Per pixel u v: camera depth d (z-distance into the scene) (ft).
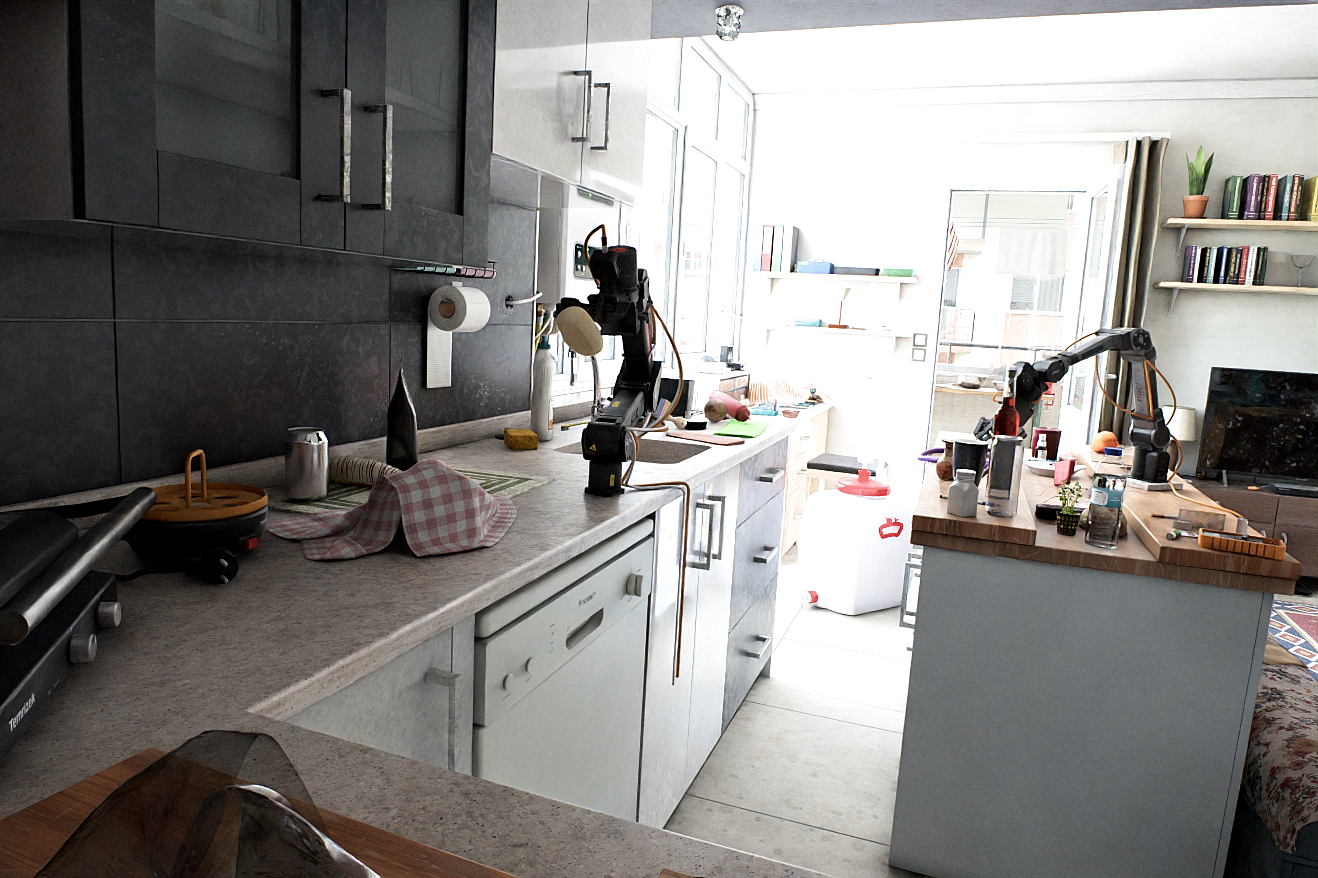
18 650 2.054
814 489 17.564
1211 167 14.575
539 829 1.765
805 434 14.671
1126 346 7.040
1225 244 14.636
